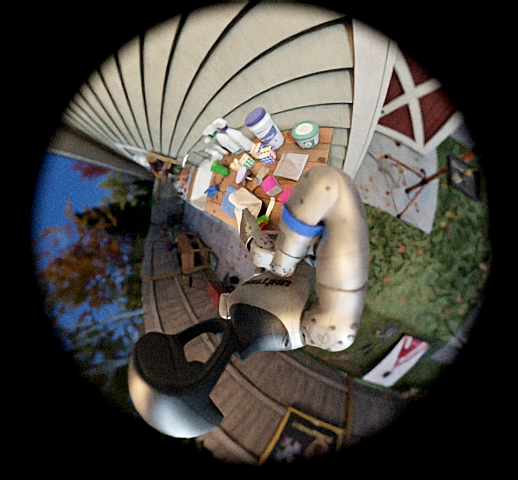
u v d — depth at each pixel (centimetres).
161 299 116.1
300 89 13.4
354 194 7.1
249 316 13.7
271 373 67.1
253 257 18.4
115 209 400.8
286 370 72.2
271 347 10.3
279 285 17.3
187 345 73.6
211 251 249.1
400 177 41.6
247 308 15.1
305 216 10.9
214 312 148.1
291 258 14.4
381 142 45.5
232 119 34.4
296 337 9.7
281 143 36.3
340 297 7.1
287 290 15.4
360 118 13.2
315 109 19.4
